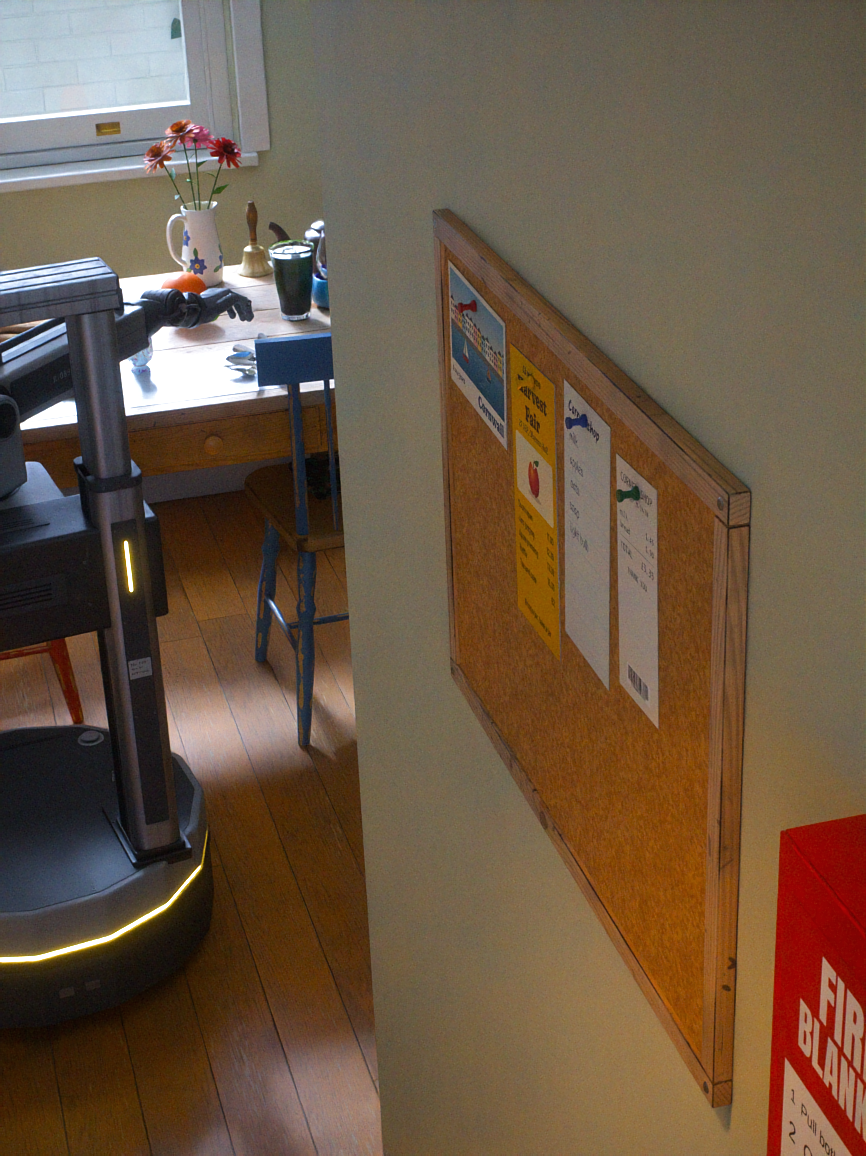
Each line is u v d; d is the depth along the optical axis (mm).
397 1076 2458
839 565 1006
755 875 1183
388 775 2225
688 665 1210
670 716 1256
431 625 1908
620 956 1472
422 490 1860
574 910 1574
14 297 2892
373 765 2303
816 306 986
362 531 2161
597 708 1401
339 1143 3082
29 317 2912
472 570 1683
